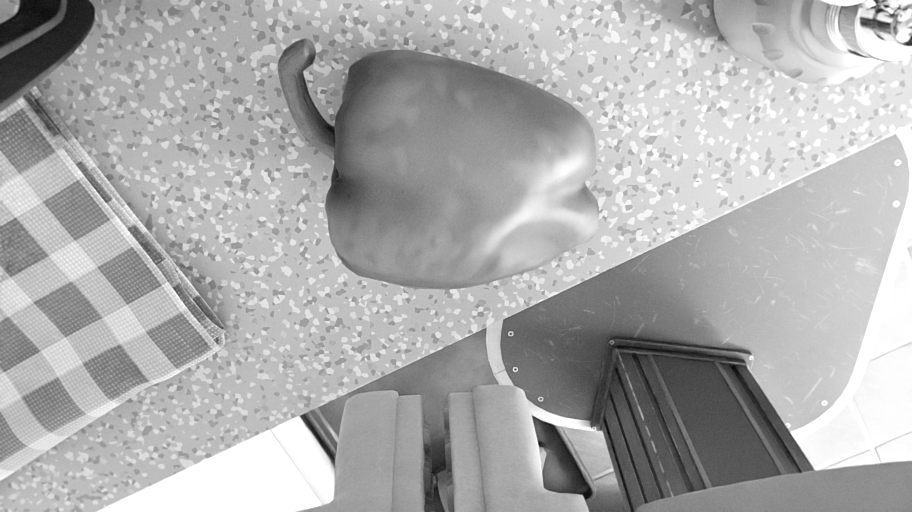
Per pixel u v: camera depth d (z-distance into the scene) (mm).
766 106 307
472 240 248
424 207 243
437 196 243
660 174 316
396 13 297
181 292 321
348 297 333
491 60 302
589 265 328
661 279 1044
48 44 252
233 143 312
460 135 241
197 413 350
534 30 299
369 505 92
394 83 241
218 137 312
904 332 1344
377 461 101
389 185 241
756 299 1052
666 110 308
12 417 340
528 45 300
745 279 1043
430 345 340
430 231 244
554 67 303
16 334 332
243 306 334
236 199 320
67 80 305
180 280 327
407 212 243
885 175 999
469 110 243
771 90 306
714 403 961
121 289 324
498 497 92
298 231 324
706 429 906
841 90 305
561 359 1081
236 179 317
